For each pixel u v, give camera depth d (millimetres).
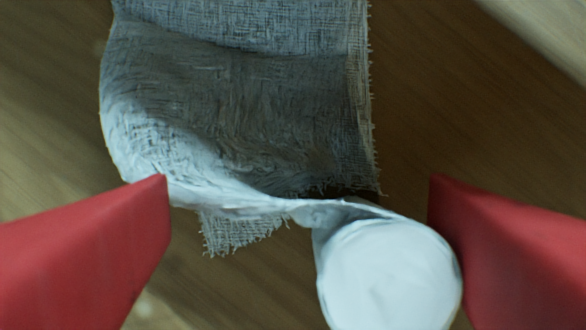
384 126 181
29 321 62
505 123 180
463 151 180
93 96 183
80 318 76
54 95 184
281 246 181
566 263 62
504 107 180
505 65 180
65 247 73
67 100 184
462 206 98
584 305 56
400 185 180
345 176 181
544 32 179
